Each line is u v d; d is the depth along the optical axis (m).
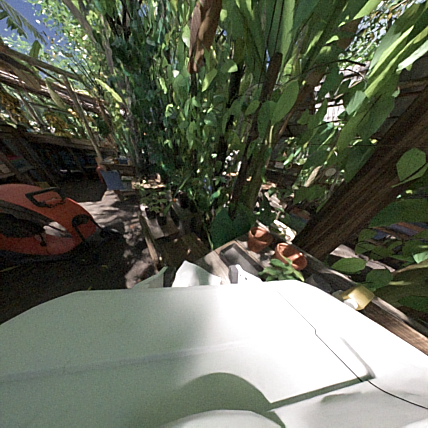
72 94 1.402
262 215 0.694
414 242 0.443
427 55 0.927
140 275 0.969
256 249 0.491
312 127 0.587
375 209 0.388
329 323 0.050
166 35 0.882
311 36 0.329
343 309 0.055
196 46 0.509
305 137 0.571
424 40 0.323
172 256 0.764
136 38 1.057
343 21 0.349
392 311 0.284
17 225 0.680
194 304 0.058
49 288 0.772
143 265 1.055
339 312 0.054
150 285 0.081
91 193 2.133
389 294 0.477
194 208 1.040
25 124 4.408
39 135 1.989
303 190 0.670
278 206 1.757
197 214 1.092
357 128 0.332
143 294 0.063
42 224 0.768
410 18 0.308
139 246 1.242
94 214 1.589
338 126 0.556
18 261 0.882
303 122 0.629
